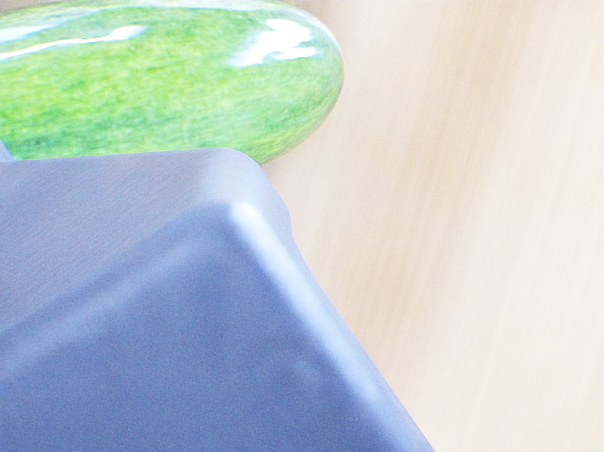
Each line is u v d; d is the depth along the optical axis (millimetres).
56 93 235
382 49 287
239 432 53
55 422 52
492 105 295
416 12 290
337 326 53
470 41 294
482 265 293
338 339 53
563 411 298
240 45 247
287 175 280
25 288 56
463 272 292
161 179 59
